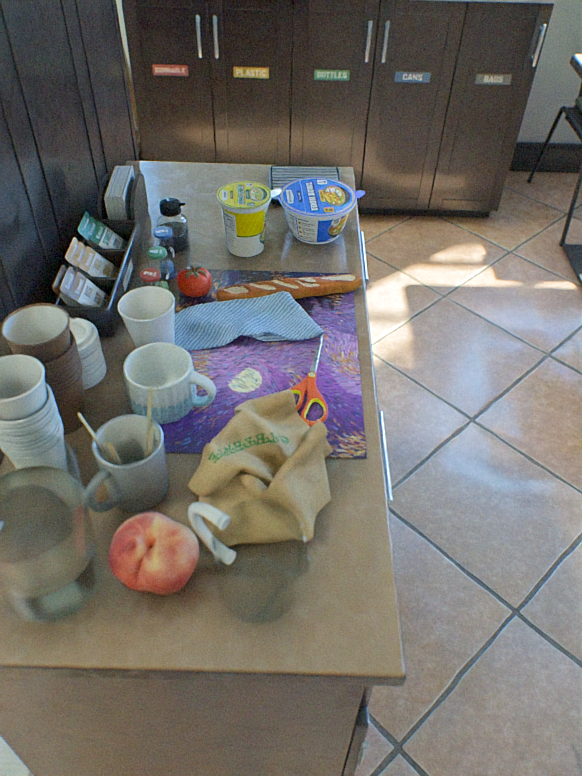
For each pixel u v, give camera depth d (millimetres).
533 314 2483
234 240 1188
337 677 688
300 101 2546
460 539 1790
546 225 2928
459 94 2516
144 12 2345
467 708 1484
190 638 707
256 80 2499
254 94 2536
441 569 1726
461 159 2701
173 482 850
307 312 1098
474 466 1968
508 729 1455
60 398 845
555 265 2712
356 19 2346
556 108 3077
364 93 2520
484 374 2248
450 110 2559
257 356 1020
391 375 2236
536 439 2047
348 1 2303
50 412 759
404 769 1395
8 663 686
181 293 1128
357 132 2627
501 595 1678
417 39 2387
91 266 1087
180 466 869
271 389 970
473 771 1395
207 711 801
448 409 2130
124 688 755
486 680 1528
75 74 1182
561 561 1751
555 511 1860
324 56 2434
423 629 1611
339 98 2539
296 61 2445
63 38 1120
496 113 2567
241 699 772
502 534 1804
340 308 1108
